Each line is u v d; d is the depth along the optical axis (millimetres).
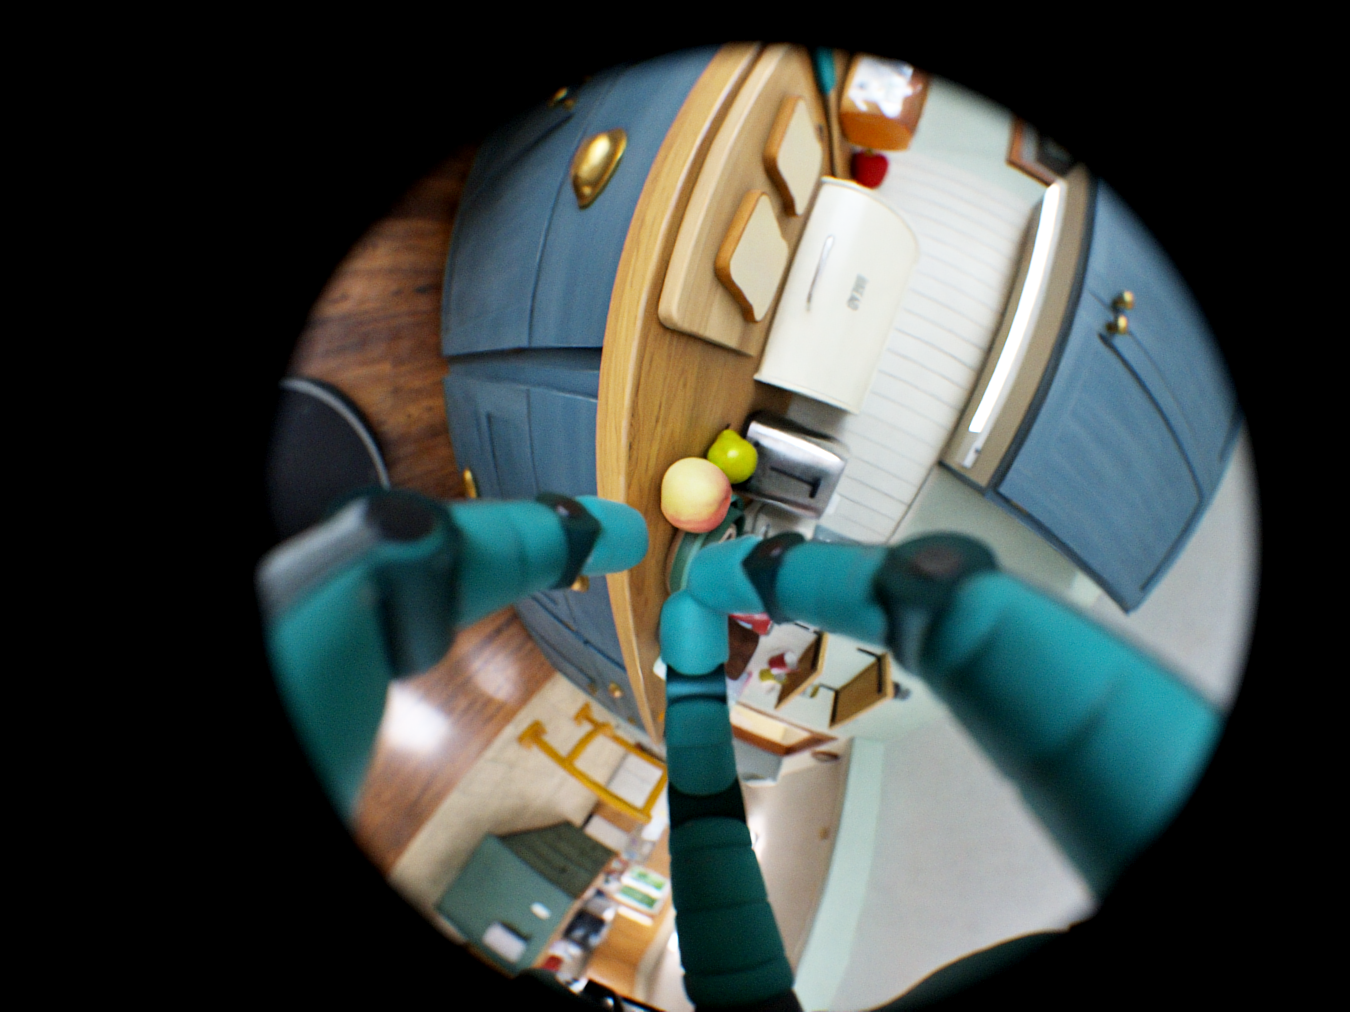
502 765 841
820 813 1507
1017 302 261
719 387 277
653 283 114
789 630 1097
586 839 1539
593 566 54
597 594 373
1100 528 250
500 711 859
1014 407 297
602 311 148
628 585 282
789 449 395
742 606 61
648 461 223
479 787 617
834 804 1453
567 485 268
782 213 135
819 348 314
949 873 371
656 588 364
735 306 184
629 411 169
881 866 668
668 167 55
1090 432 200
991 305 323
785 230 159
